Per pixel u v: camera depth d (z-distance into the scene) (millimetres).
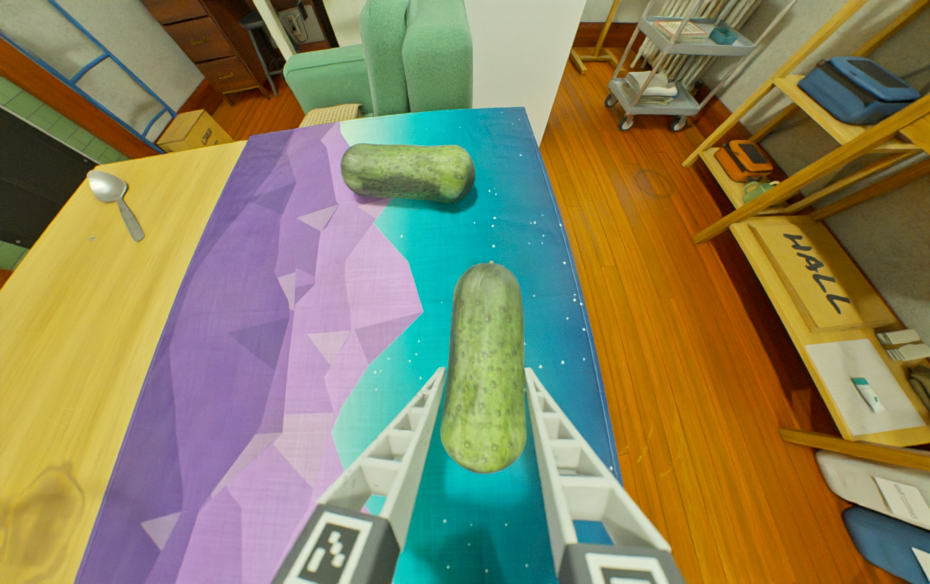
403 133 287
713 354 842
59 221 269
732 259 998
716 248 1023
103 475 154
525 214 230
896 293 701
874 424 571
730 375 808
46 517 142
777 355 825
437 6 427
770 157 1028
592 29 1707
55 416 172
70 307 215
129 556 133
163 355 189
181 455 158
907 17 603
